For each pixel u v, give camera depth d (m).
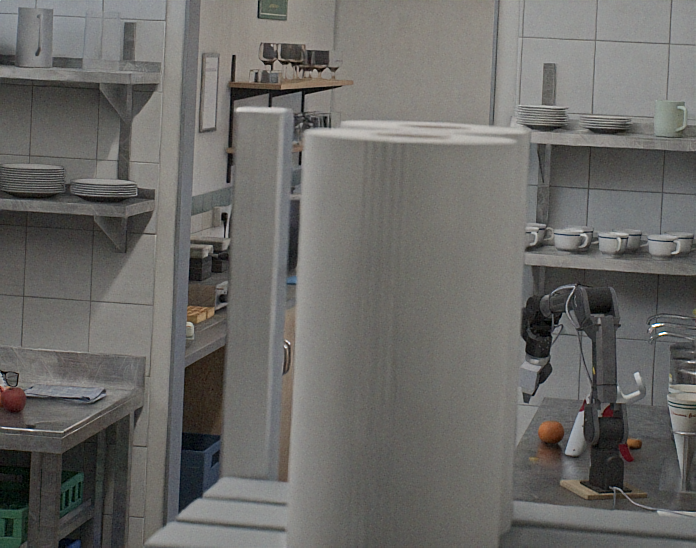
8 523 5.376
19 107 5.782
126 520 5.672
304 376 1.008
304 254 1.014
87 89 5.747
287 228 1.275
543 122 5.299
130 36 5.706
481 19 10.991
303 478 1.006
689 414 4.409
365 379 0.982
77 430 5.132
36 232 5.778
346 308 0.986
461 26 11.010
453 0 11.016
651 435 5.041
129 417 5.658
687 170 5.458
